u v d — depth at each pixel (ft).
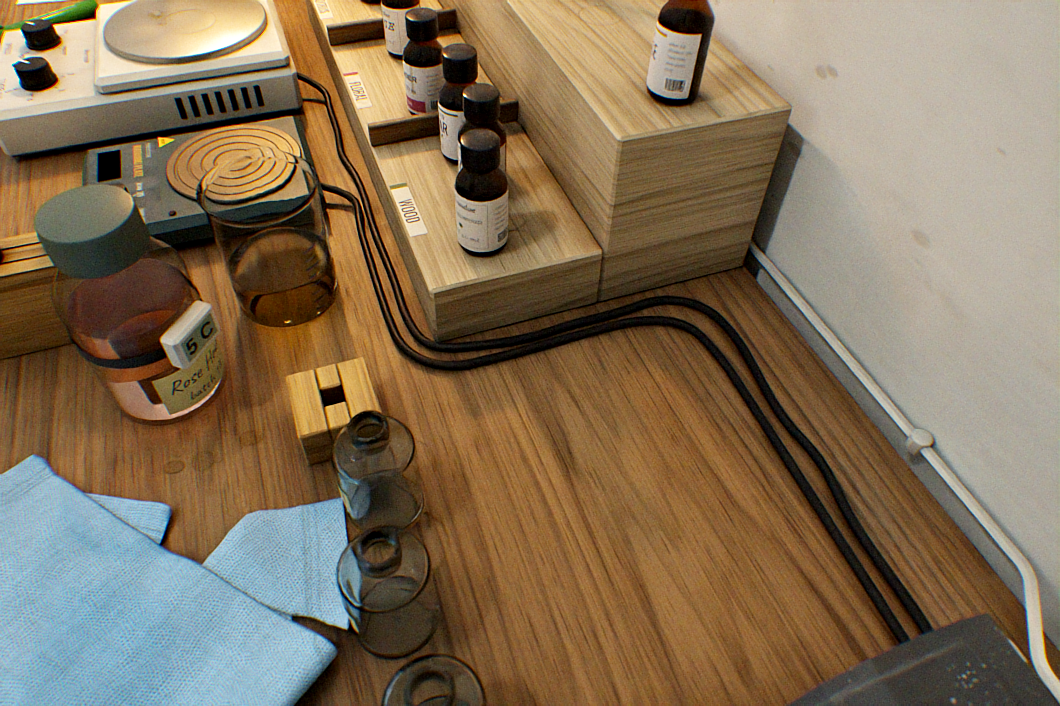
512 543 1.346
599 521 1.380
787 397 1.585
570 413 1.543
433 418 1.525
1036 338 1.204
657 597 1.286
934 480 1.501
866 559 1.342
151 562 1.281
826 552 1.350
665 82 1.470
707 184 1.598
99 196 1.249
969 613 1.280
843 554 1.336
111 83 2.012
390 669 1.195
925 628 1.242
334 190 1.958
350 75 2.103
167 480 1.413
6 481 1.379
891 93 1.360
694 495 1.421
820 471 1.457
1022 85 1.120
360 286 1.776
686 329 1.694
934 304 1.388
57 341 1.614
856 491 1.436
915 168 1.351
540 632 1.241
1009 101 1.146
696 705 1.170
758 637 1.244
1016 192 1.174
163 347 1.340
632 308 1.728
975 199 1.248
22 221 1.903
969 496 1.393
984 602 1.293
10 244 1.526
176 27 2.161
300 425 1.385
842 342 1.665
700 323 1.723
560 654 1.218
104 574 1.248
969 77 1.201
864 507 1.413
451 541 1.346
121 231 1.208
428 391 1.571
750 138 1.545
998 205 1.210
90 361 1.348
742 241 1.781
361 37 2.226
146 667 1.151
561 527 1.370
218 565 1.269
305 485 1.414
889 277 1.480
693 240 1.715
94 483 1.404
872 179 1.458
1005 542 1.331
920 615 1.255
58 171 2.047
